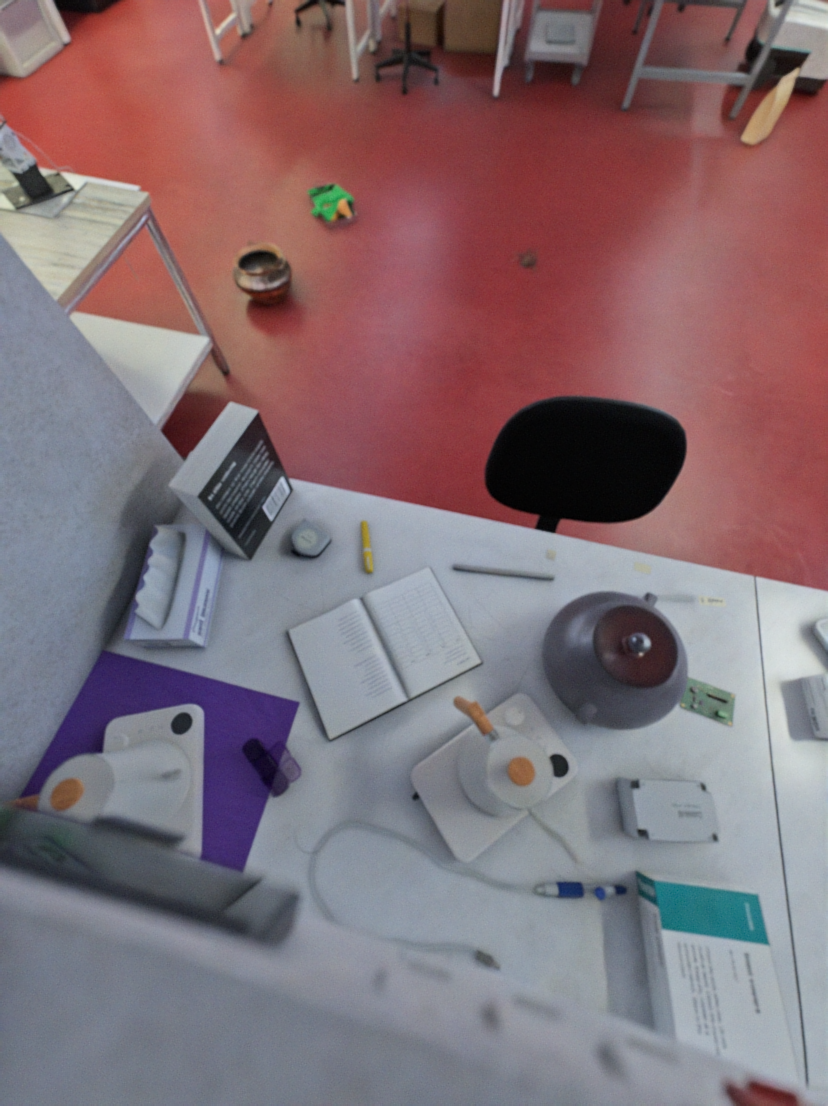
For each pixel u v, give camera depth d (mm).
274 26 4075
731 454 2112
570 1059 158
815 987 631
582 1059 215
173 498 926
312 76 3704
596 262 2714
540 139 3300
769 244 2766
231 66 3765
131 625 772
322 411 2228
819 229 2817
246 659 817
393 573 887
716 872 682
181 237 2827
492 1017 237
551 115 3437
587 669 678
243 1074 145
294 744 757
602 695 668
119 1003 152
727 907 616
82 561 738
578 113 3444
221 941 170
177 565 832
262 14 4175
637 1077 215
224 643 829
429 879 678
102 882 218
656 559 898
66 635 740
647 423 895
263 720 772
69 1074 146
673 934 604
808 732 764
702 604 858
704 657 816
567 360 2371
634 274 2665
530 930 652
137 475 815
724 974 588
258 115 3449
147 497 852
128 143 3272
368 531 914
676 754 749
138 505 834
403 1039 148
